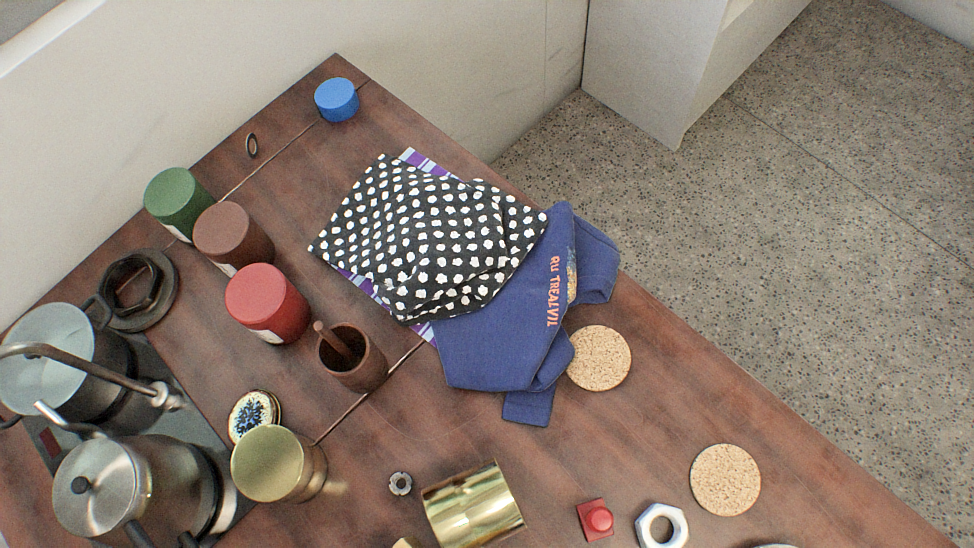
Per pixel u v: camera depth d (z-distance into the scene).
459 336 0.692
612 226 1.551
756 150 1.614
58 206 0.739
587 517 0.560
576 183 1.614
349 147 0.838
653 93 1.516
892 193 1.522
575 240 0.737
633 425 0.648
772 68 1.734
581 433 0.649
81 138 0.705
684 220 1.541
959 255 1.429
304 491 0.602
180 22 0.708
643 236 1.532
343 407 0.684
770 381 1.346
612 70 1.574
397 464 0.652
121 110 0.725
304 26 0.866
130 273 0.784
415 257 0.691
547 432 0.653
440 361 0.698
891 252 1.451
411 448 0.658
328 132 0.853
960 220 1.471
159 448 0.584
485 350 0.685
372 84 0.885
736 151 1.617
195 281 0.770
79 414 0.656
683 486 0.615
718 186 1.575
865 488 0.592
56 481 0.524
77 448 0.537
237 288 0.660
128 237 0.810
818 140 1.612
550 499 0.623
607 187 1.601
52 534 0.642
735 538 0.587
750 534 0.587
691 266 1.486
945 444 1.241
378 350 0.658
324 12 0.877
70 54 0.626
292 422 0.681
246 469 0.579
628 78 1.548
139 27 0.670
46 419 0.700
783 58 1.748
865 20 1.795
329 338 0.566
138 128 0.763
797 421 0.631
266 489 0.569
